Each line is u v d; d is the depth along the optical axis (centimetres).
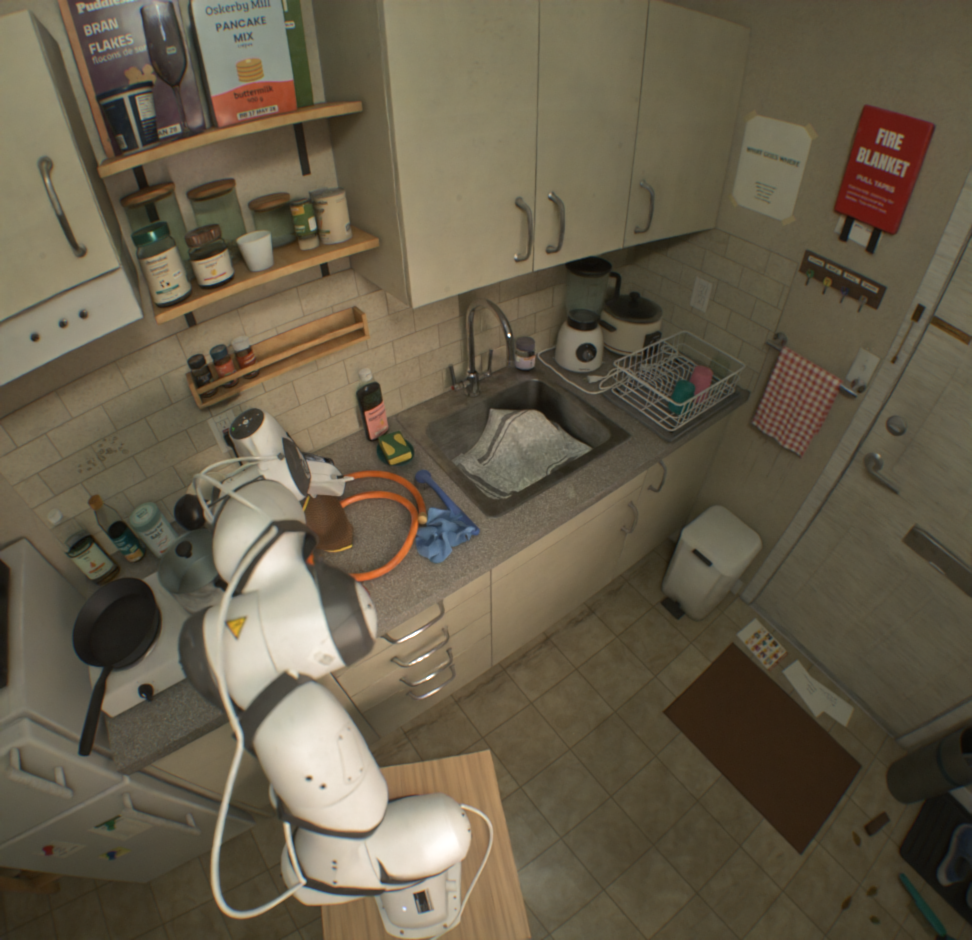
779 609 184.8
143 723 83.4
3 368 54.5
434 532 115.0
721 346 158.1
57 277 52.2
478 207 88.4
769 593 186.7
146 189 71.1
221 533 47.6
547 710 173.4
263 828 141.4
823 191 103.7
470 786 87.4
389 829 51.3
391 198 80.7
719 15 97.0
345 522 117.1
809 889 118.5
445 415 148.5
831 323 120.6
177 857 120.3
